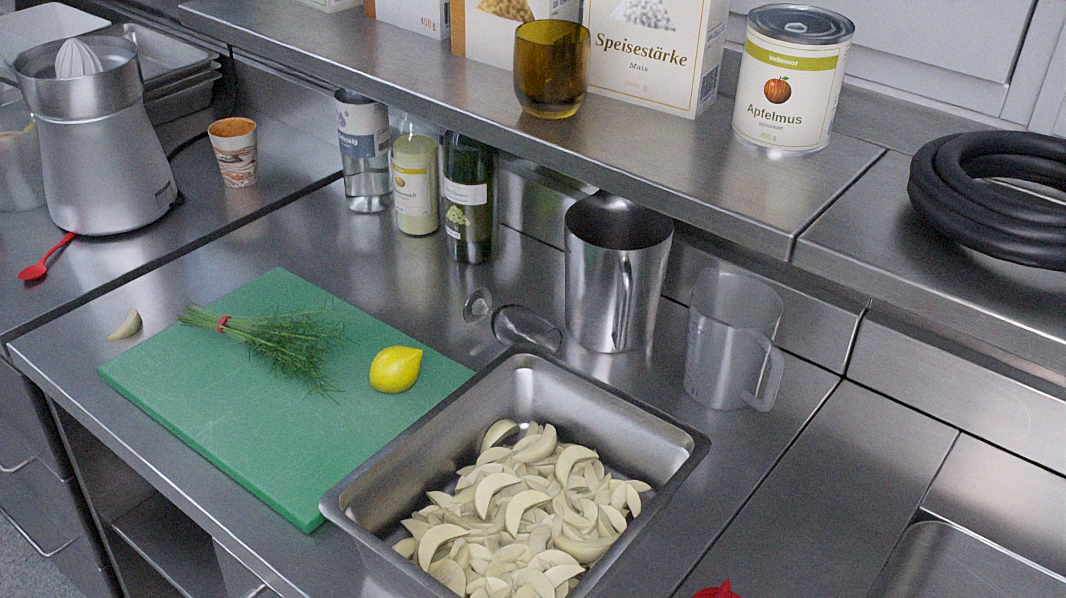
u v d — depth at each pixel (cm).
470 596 86.5
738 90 90.0
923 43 95.7
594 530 93.8
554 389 105.1
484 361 119.5
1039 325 67.4
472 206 131.4
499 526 93.1
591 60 97.9
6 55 194.6
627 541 83.8
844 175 85.9
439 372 114.4
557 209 138.0
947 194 74.4
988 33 91.1
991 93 94.5
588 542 91.6
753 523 98.6
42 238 140.5
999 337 69.1
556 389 104.9
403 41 111.0
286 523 96.8
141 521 144.2
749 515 99.5
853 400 115.2
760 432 110.1
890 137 93.0
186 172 158.8
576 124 93.2
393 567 85.5
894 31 97.0
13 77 135.9
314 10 119.6
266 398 109.6
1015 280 72.3
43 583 193.3
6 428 148.2
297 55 108.9
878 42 98.7
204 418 106.5
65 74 131.4
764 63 85.0
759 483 103.7
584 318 119.2
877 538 97.2
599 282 114.2
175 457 104.0
